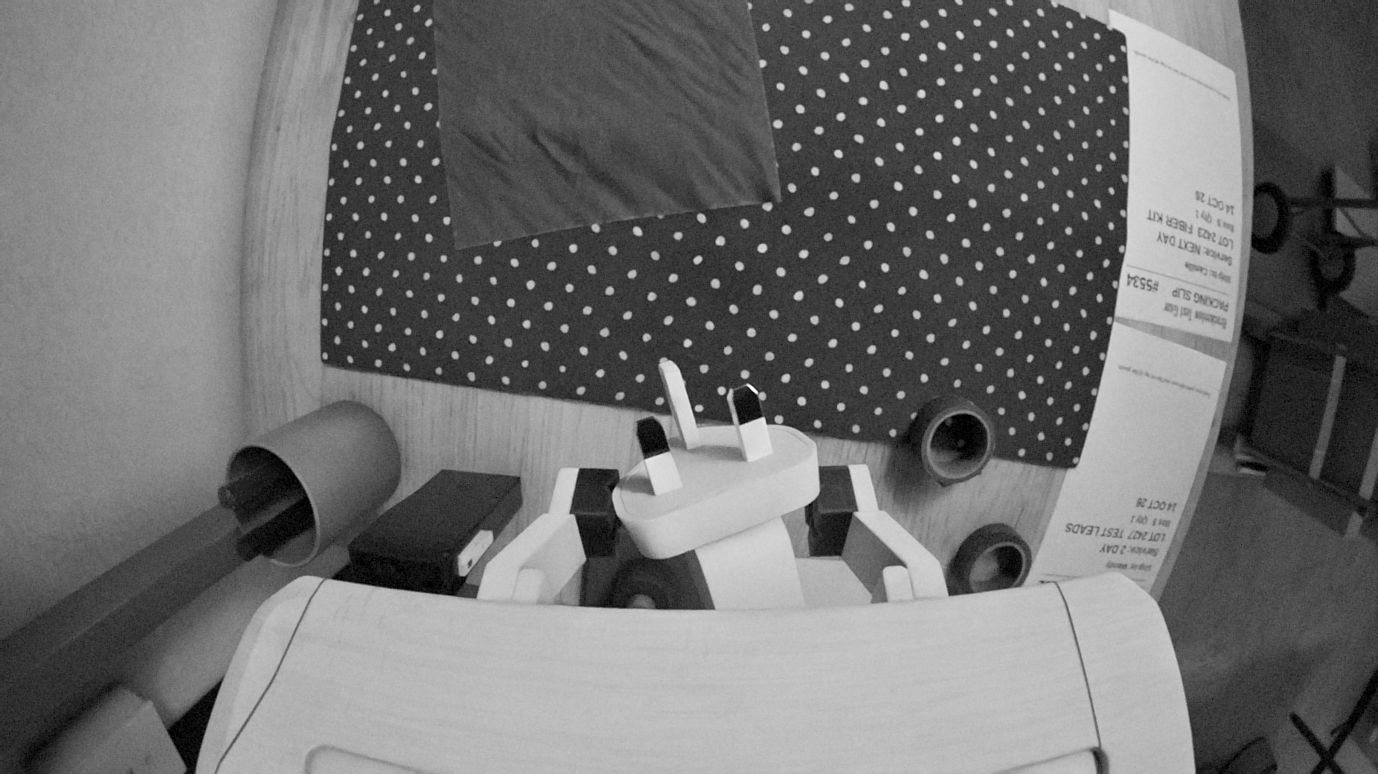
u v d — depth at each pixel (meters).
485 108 0.316
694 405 0.344
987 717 0.080
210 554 0.299
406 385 0.369
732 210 0.315
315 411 0.348
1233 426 1.087
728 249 0.321
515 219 0.332
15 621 0.162
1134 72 0.258
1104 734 0.070
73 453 0.224
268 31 0.319
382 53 0.316
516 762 0.083
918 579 0.113
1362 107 0.696
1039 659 0.086
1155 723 0.068
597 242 0.330
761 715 0.087
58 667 0.158
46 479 0.201
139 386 0.280
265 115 0.337
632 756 0.083
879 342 0.323
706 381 0.340
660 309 0.335
